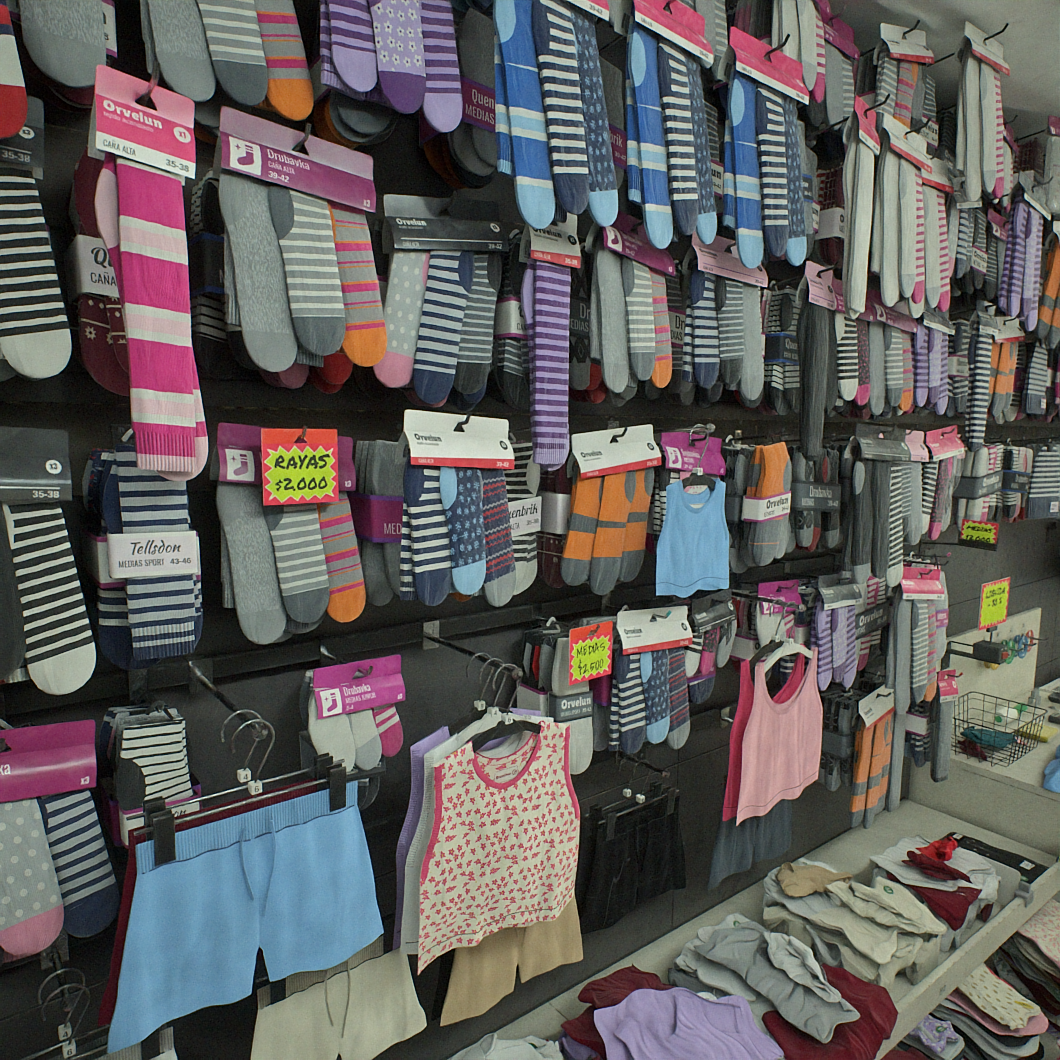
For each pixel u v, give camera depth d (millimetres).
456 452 1106
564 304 1216
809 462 1816
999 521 2816
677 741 1539
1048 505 2543
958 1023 1810
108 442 1016
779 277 1871
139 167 784
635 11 1103
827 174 1738
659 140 1182
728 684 1924
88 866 924
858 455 1693
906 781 2587
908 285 1671
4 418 944
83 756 910
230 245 910
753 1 1544
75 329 953
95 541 901
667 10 1360
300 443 1017
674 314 1486
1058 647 3337
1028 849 2284
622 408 1599
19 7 840
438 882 1119
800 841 2214
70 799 907
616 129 1295
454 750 1153
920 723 2218
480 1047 1362
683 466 1515
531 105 1035
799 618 1843
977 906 1887
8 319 806
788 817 1903
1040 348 2484
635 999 1449
